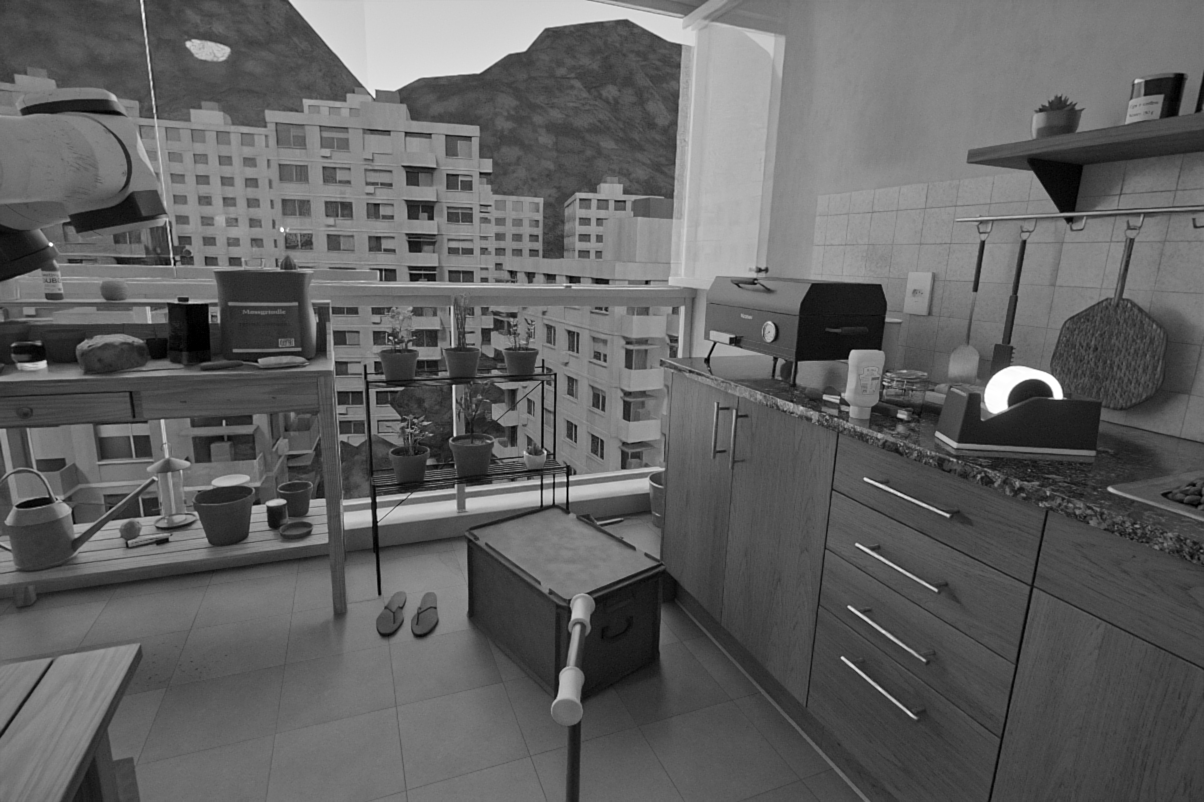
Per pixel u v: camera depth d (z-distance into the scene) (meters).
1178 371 1.268
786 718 1.732
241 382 1.910
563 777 1.514
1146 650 0.870
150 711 1.686
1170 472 1.047
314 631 2.062
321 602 2.233
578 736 0.965
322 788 1.462
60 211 0.665
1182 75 1.135
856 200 2.034
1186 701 0.830
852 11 2.016
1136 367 1.277
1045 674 1.001
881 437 1.234
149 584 2.315
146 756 1.538
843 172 2.090
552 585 1.778
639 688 1.837
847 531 1.390
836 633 1.440
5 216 0.684
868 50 1.965
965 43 1.664
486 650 1.991
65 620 2.079
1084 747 0.952
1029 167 1.465
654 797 1.466
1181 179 1.247
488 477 2.389
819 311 1.644
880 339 1.745
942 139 1.742
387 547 2.663
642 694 1.812
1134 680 0.885
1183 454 1.155
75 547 1.944
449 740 1.618
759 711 1.758
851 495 1.372
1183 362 1.260
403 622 2.127
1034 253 1.520
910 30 1.819
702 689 1.841
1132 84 1.188
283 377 1.951
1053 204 1.473
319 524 2.254
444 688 1.811
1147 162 1.298
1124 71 1.333
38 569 1.869
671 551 2.181
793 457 1.547
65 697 0.689
